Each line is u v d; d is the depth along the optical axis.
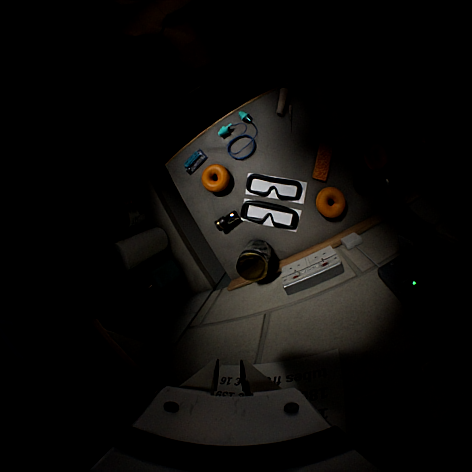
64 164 1.342
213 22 0.769
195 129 1.324
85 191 1.853
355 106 0.255
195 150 0.504
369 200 0.409
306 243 0.504
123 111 1.424
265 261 0.408
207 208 0.554
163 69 1.141
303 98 0.368
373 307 0.183
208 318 0.448
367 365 0.111
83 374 0.286
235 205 0.527
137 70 0.602
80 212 2.257
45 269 2.862
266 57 0.921
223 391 0.175
